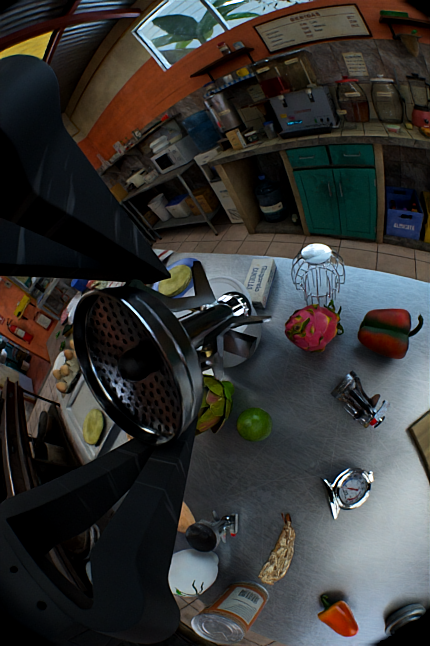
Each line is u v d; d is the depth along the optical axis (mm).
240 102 1246
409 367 225
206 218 2220
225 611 69
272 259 453
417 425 168
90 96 1483
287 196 2016
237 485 263
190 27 1160
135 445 57
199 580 116
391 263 1146
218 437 328
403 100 450
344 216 1269
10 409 1305
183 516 251
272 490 236
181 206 2437
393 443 184
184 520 245
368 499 157
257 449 286
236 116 1178
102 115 1804
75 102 1588
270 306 426
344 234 1406
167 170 2009
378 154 735
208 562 149
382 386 238
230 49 746
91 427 466
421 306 252
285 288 431
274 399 321
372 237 1247
